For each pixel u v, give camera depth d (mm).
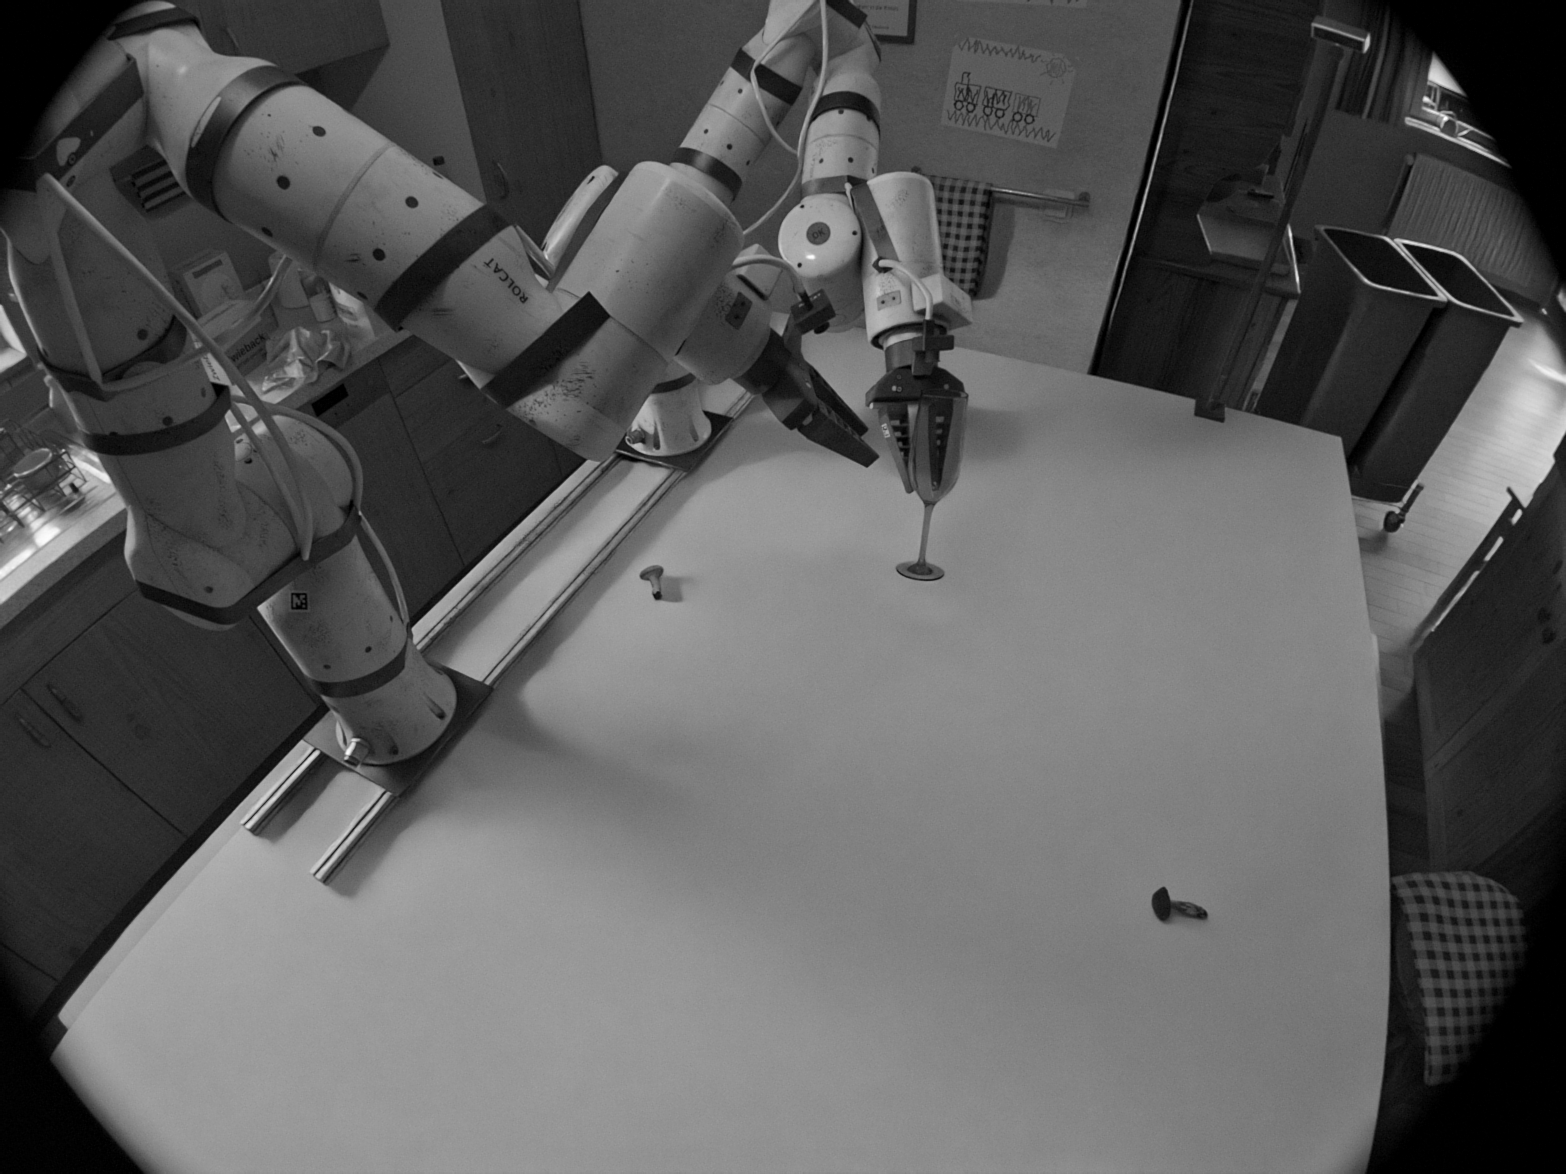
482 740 960
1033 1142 628
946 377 866
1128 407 1458
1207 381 2181
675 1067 689
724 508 1274
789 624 1083
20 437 1437
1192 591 1103
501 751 947
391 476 1940
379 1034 708
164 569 588
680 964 759
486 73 1764
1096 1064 672
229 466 586
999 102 1699
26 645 1223
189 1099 649
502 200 1967
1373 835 812
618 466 1369
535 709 992
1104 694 978
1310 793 858
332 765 936
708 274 535
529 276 502
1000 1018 709
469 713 958
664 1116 658
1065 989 724
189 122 391
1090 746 924
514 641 1051
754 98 979
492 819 880
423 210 451
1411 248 2160
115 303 441
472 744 956
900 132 1855
